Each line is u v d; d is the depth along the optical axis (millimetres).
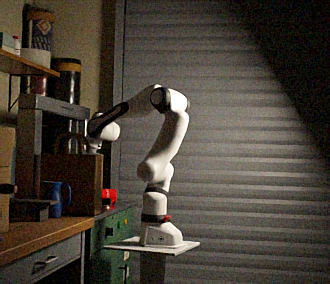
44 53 3274
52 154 2519
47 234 1908
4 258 1578
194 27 3497
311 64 3367
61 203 2383
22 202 2240
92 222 2403
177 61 3506
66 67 3468
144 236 2510
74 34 3656
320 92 3351
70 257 2235
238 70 3432
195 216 3423
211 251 3395
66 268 2485
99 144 2836
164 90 2507
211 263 3389
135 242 2610
